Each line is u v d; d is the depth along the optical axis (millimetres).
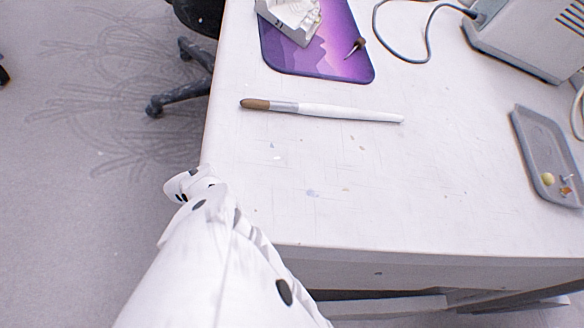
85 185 1000
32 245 864
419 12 473
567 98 517
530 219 320
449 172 313
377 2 445
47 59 1178
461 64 433
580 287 767
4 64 1107
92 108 1140
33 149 997
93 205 978
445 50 438
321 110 286
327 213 247
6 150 965
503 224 302
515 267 349
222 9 810
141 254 955
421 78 380
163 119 1211
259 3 328
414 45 415
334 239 238
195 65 1393
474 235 283
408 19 449
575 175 377
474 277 391
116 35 1344
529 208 328
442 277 377
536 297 888
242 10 339
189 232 59
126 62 1289
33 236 876
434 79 389
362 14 413
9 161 952
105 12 1391
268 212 232
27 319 771
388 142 306
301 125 283
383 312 814
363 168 280
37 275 832
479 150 348
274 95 291
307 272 323
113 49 1301
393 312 812
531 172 354
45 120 1059
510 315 1254
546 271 394
